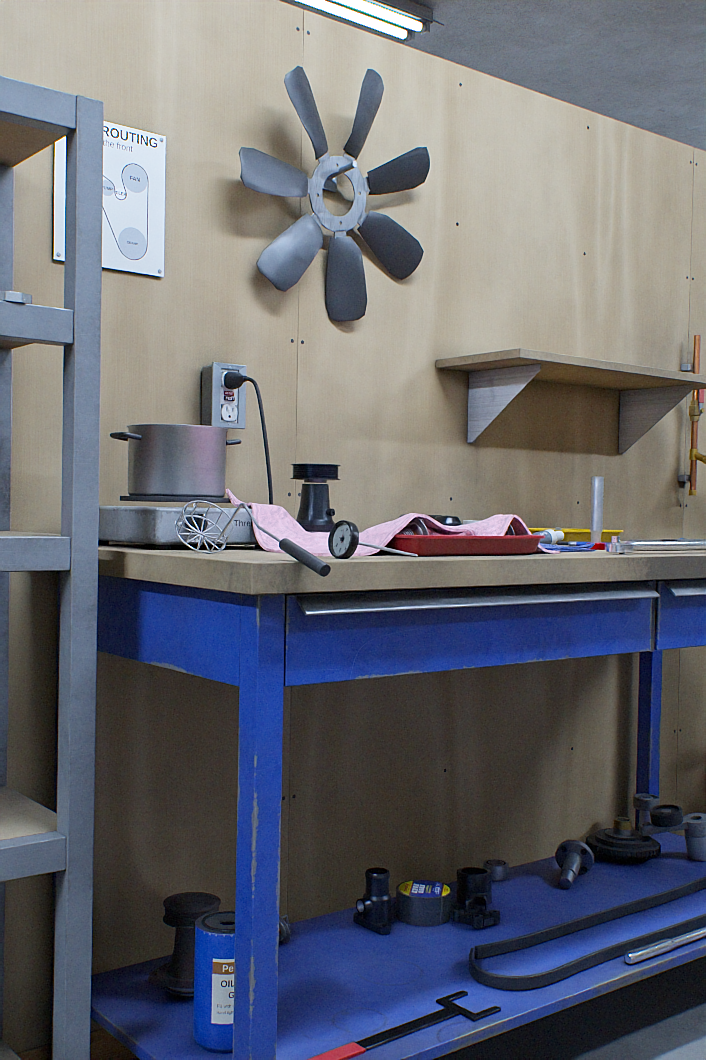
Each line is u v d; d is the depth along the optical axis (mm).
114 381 1910
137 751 1959
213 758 2054
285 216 2114
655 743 2736
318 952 1945
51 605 1854
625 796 2789
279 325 2113
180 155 1974
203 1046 1584
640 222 2754
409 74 2288
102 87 1881
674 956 1962
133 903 1964
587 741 2694
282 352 2119
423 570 1478
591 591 1715
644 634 1816
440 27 4065
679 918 2147
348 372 2217
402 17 3821
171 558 1463
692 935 2020
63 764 1516
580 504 2652
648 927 2096
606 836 2518
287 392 2129
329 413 2191
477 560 1539
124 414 1923
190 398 2001
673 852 2564
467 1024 1686
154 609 1562
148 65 1931
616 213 2698
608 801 2749
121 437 1734
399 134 2277
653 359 2803
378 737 2294
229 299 2044
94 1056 1926
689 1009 2213
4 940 1824
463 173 2389
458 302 2392
